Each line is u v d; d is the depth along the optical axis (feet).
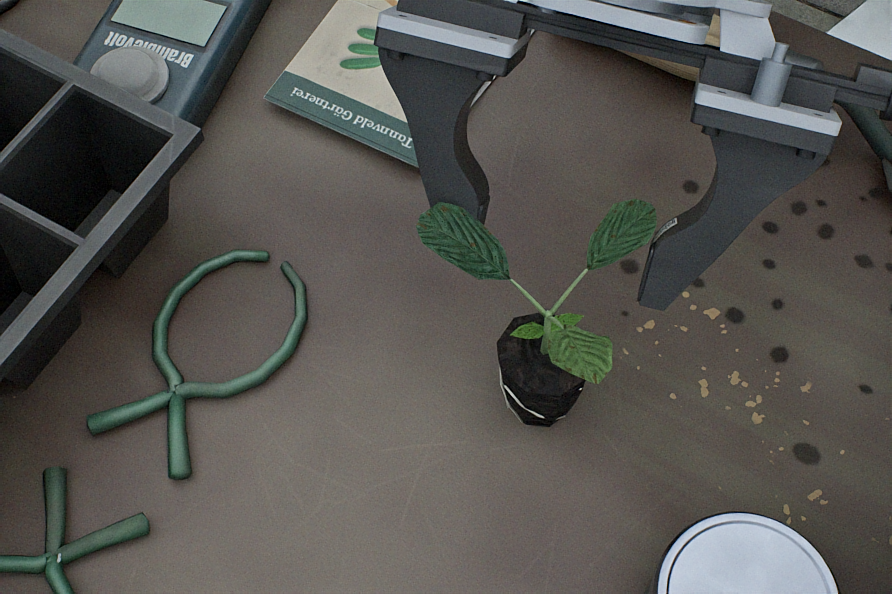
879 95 1.234
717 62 1.234
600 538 1.497
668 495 1.523
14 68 1.666
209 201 1.744
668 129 1.794
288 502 1.525
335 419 1.578
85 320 1.653
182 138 1.575
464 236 1.322
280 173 1.766
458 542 1.497
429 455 1.552
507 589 1.468
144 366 1.619
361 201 1.741
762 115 1.199
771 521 1.338
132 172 1.692
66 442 1.568
